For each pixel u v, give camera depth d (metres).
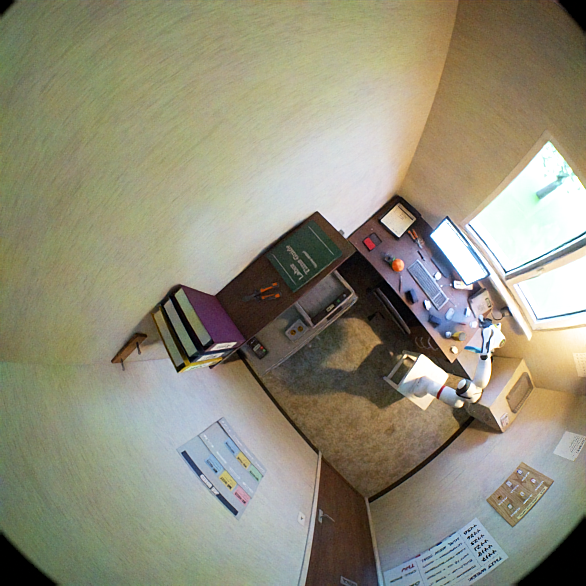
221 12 0.186
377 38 0.366
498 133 0.607
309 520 0.895
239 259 0.952
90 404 0.553
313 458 1.761
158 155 0.371
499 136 0.613
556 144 0.323
